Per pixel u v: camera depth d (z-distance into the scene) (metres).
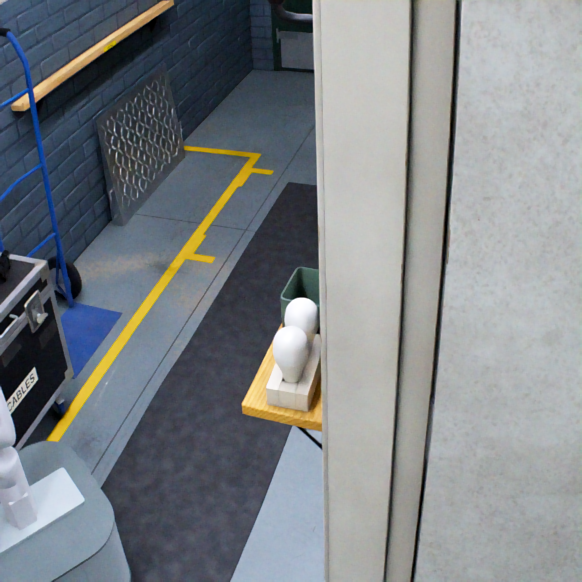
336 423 1.078
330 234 0.919
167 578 2.091
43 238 3.197
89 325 3.060
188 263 3.404
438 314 0.953
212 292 3.217
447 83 0.784
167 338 2.983
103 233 3.657
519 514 0.998
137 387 2.761
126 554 2.160
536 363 0.864
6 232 2.923
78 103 3.306
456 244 0.822
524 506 0.987
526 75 0.699
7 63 2.760
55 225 2.951
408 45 0.765
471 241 0.814
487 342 0.873
